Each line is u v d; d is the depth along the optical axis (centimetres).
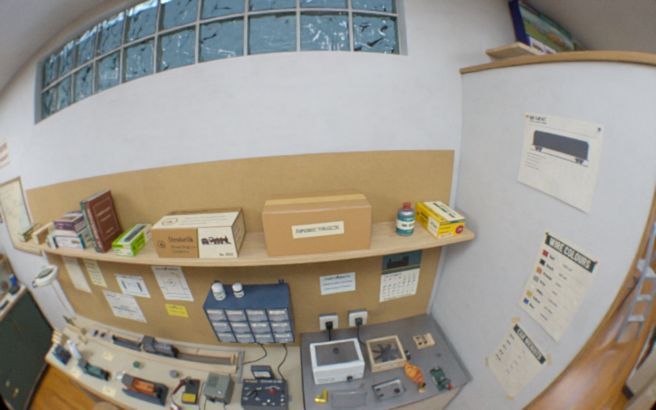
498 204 70.2
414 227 86.6
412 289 106.0
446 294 103.4
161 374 77.0
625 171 22.2
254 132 79.4
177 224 67.4
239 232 75.7
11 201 58.7
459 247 94.6
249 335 84.8
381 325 109.3
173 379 76.5
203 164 77.3
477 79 72.6
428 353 87.9
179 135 75.5
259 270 92.4
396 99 82.0
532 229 54.3
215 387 72.7
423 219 86.2
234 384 81.7
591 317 27.2
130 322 95.0
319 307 102.2
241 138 79.4
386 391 72.0
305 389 75.0
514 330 55.5
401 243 76.1
